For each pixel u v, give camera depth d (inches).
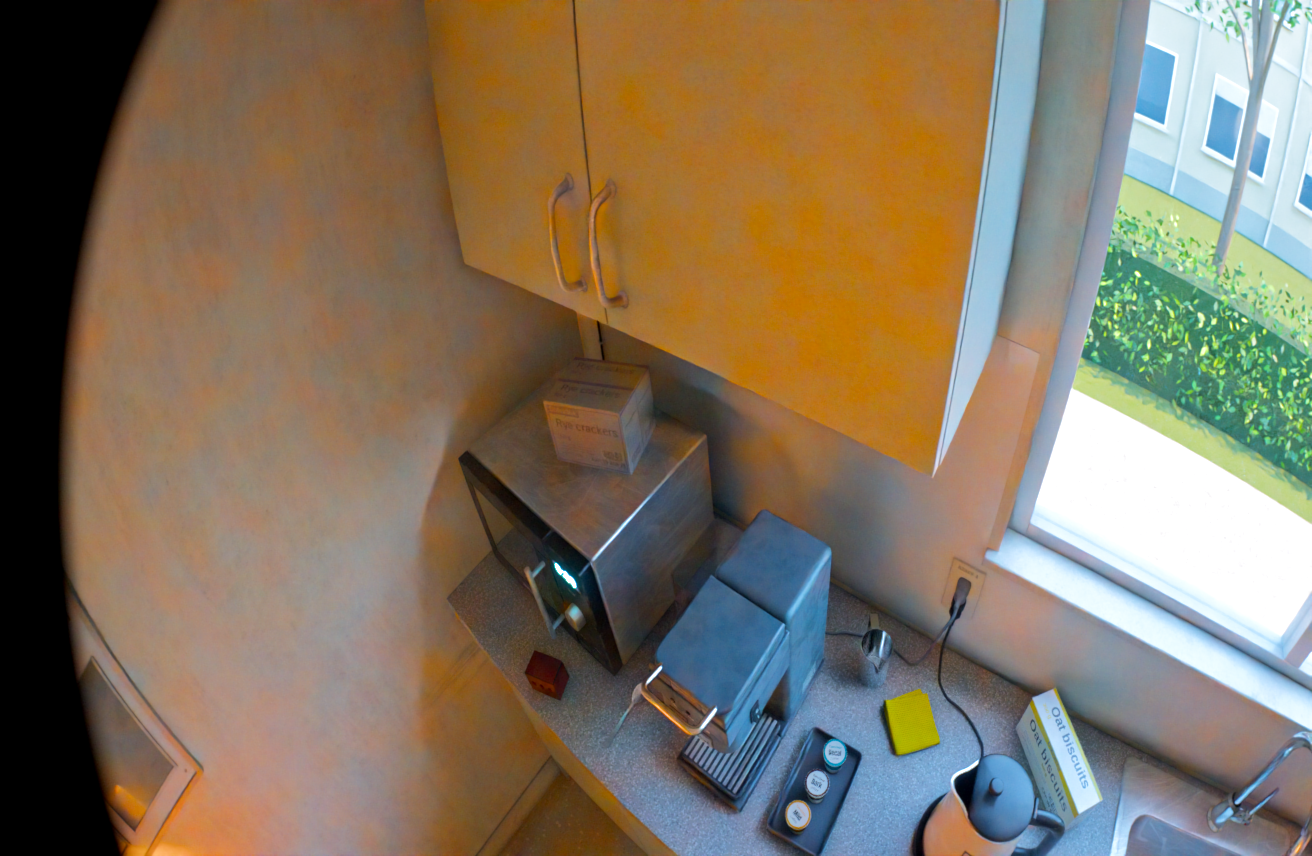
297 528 28.66
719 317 23.71
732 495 50.73
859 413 21.91
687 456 41.07
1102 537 36.07
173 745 16.51
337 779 34.45
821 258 19.43
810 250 19.52
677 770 36.16
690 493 42.92
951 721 39.13
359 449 33.16
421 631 42.88
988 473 34.01
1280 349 120.66
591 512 36.80
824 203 18.25
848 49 14.96
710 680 28.13
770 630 30.35
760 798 35.18
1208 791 32.60
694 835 33.13
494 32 22.53
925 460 21.14
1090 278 26.92
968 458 34.39
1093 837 32.02
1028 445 31.52
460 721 49.77
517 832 61.78
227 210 17.57
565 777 68.30
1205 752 32.54
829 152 17.17
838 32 14.82
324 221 25.30
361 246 28.85
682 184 21.22
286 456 26.77
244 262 20.02
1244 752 30.07
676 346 26.25
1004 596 37.94
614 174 23.01
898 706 39.56
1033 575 35.25
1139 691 34.24
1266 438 130.47
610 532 35.69
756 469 46.96
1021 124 19.28
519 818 61.94
